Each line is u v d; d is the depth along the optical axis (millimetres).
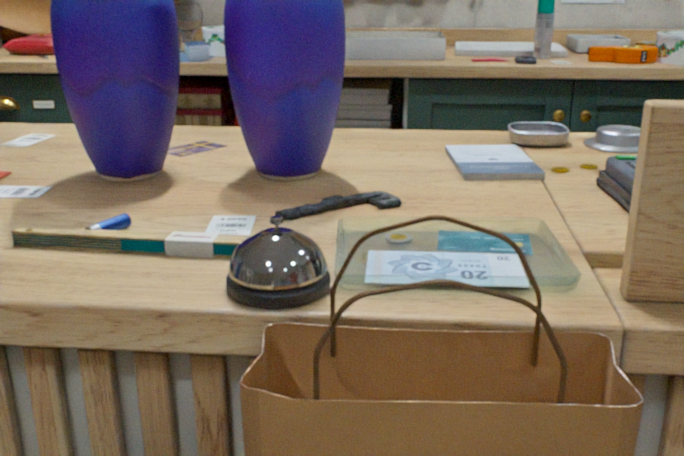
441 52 2209
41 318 589
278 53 826
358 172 950
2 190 876
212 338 580
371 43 2213
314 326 557
